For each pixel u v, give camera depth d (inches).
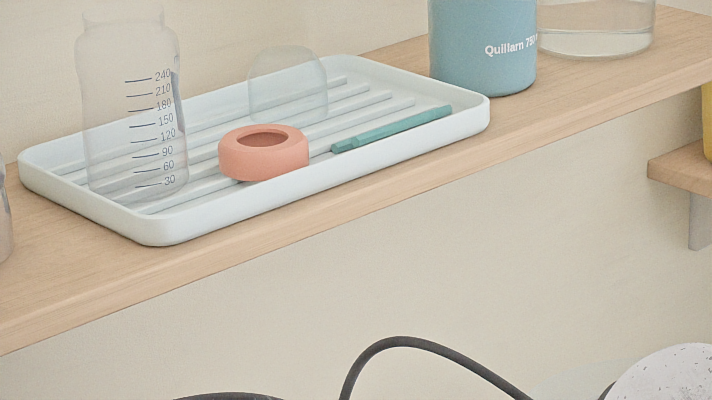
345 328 57.41
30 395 49.26
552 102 49.44
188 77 50.09
